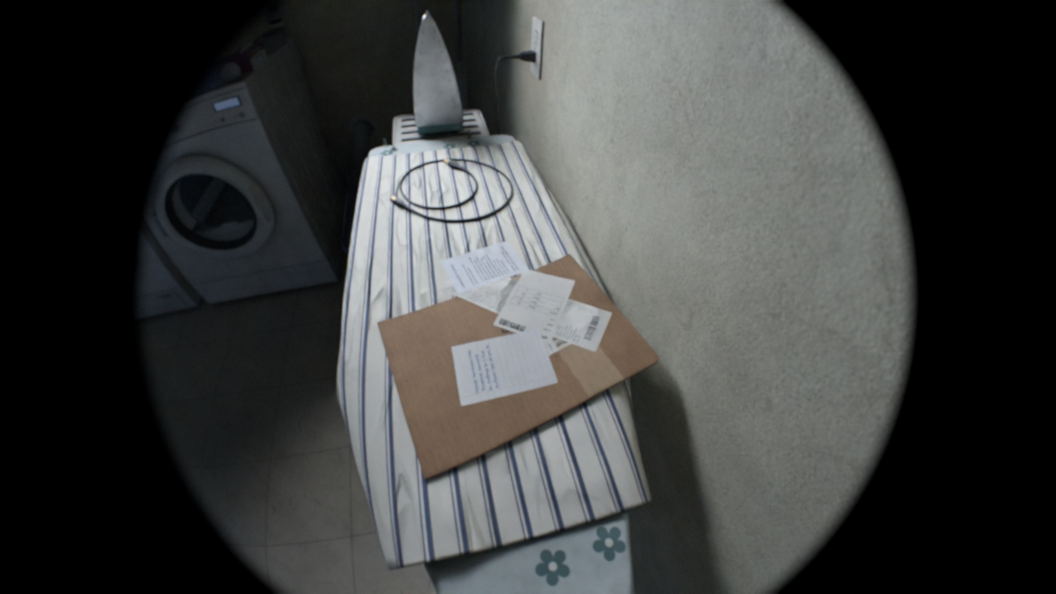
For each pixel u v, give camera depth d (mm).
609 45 418
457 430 354
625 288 505
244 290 1531
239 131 1026
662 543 504
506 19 862
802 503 244
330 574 901
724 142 278
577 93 541
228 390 1268
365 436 346
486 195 646
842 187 188
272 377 1323
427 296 478
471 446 344
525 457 343
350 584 890
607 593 268
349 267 510
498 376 397
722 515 353
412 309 462
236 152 1074
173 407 1186
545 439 355
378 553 958
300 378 1330
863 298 187
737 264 291
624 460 339
